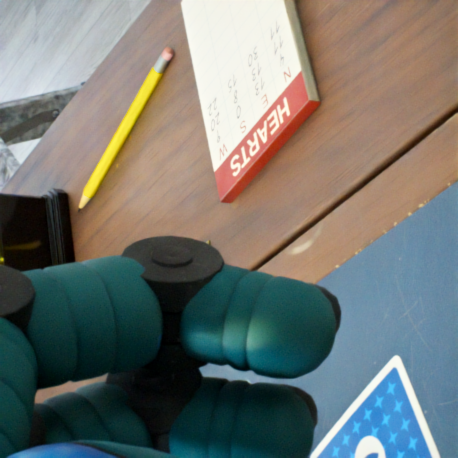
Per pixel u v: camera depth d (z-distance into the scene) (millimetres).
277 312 182
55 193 973
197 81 794
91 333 179
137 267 186
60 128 1002
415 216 605
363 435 620
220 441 187
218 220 769
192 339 186
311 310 183
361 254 640
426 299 592
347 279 648
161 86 854
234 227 752
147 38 881
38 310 177
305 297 183
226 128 756
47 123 2809
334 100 674
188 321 185
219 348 185
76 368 181
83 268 184
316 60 693
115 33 2874
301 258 686
